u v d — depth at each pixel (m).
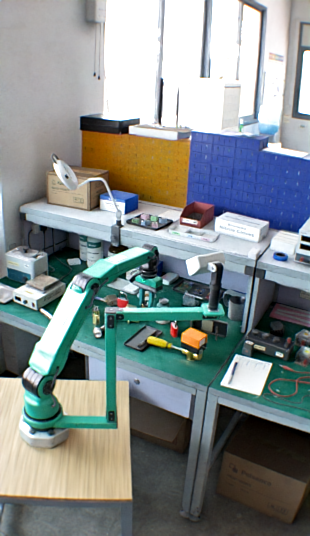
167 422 2.237
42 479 1.347
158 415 2.273
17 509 1.971
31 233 2.474
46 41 2.226
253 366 1.781
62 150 2.597
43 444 1.463
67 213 2.280
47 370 1.412
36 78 2.248
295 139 7.419
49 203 2.402
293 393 1.637
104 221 2.193
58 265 2.539
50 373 1.416
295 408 1.561
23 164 2.344
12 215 2.369
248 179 2.200
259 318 2.085
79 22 2.403
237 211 2.284
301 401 1.591
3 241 2.368
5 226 2.341
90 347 1.875
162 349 1.869
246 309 1.957
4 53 2.006
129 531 1.379
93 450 1.479
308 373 1.748
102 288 2.320
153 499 2.093
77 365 3.046
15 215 2.389
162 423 2.235
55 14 2.218
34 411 1.438
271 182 2.151
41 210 2.310
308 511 2.021
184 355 1.837
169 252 2.037
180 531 1.926
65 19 2.296
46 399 1.443
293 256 1.916
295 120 7.301
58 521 1.935
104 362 1.878
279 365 1.794
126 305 2.141
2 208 2.291
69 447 1.483
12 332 2.602
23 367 2.743
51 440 1.460
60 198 2.360
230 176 2.238
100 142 2.650
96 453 1.468
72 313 1.457
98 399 1.717
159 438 2.408
